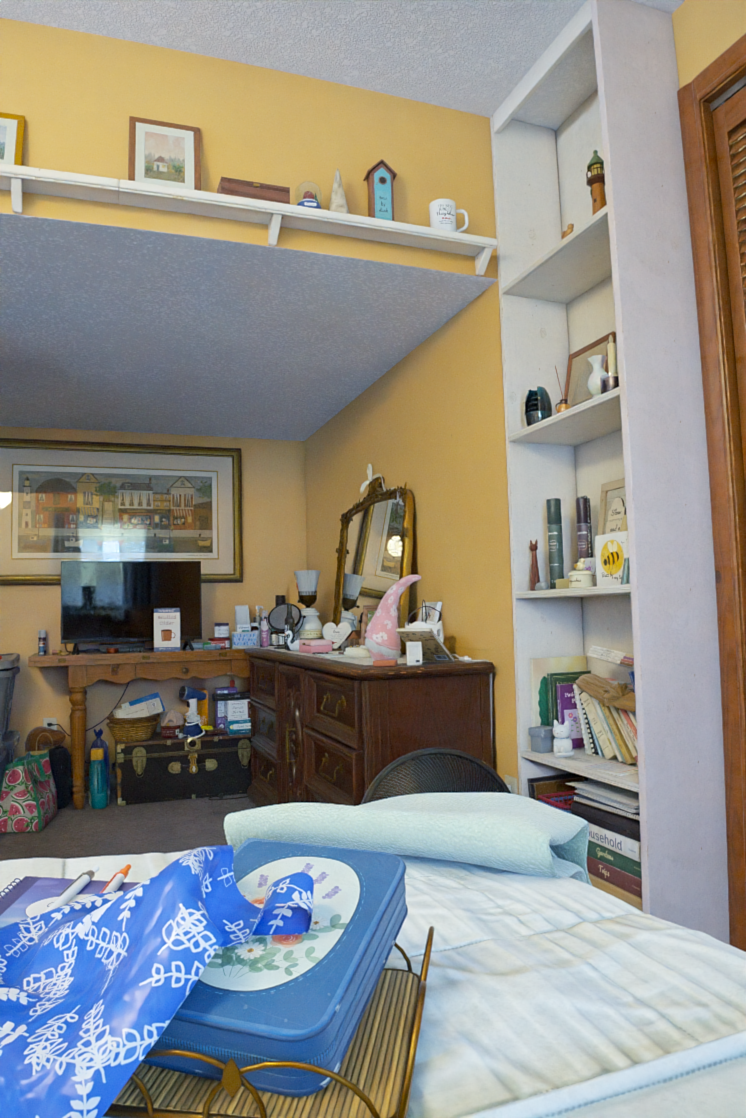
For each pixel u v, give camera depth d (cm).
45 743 396.3
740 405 190.1
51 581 414.2
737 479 189.0
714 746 189.2
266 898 59.0
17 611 410.3
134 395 367.3
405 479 322.6
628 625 226.4
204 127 217.8
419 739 238.1
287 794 328.2
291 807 111.7
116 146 208.3
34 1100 43.8
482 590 259.0
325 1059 49.3
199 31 209.7
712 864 186.3
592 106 240.3
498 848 96.8
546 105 246.9
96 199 204.3
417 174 241.4
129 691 427.6
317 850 71.7
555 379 250.9
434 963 70.6
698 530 192.6
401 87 237.0
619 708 210.1
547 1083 51.4
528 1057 54.6
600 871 199.7
